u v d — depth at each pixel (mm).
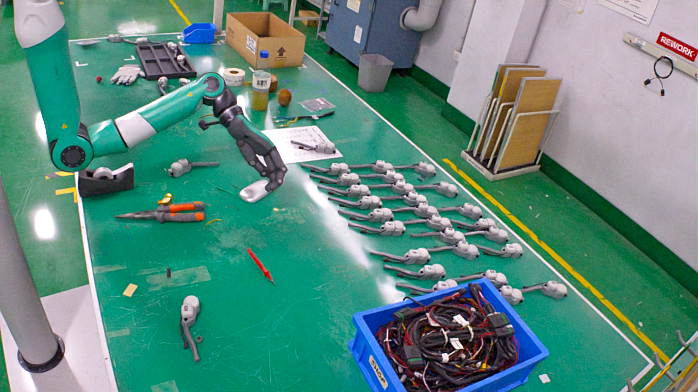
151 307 922
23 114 2888
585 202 3171
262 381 834
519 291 1107
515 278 1196
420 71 4516
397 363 816
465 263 1215
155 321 896
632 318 2270
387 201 1388
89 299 1467
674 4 2356
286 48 2071
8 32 4110
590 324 1091
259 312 970
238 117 1112
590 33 2911
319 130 1674
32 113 2918
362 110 1881
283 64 2111
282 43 2045
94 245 1028
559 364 972
